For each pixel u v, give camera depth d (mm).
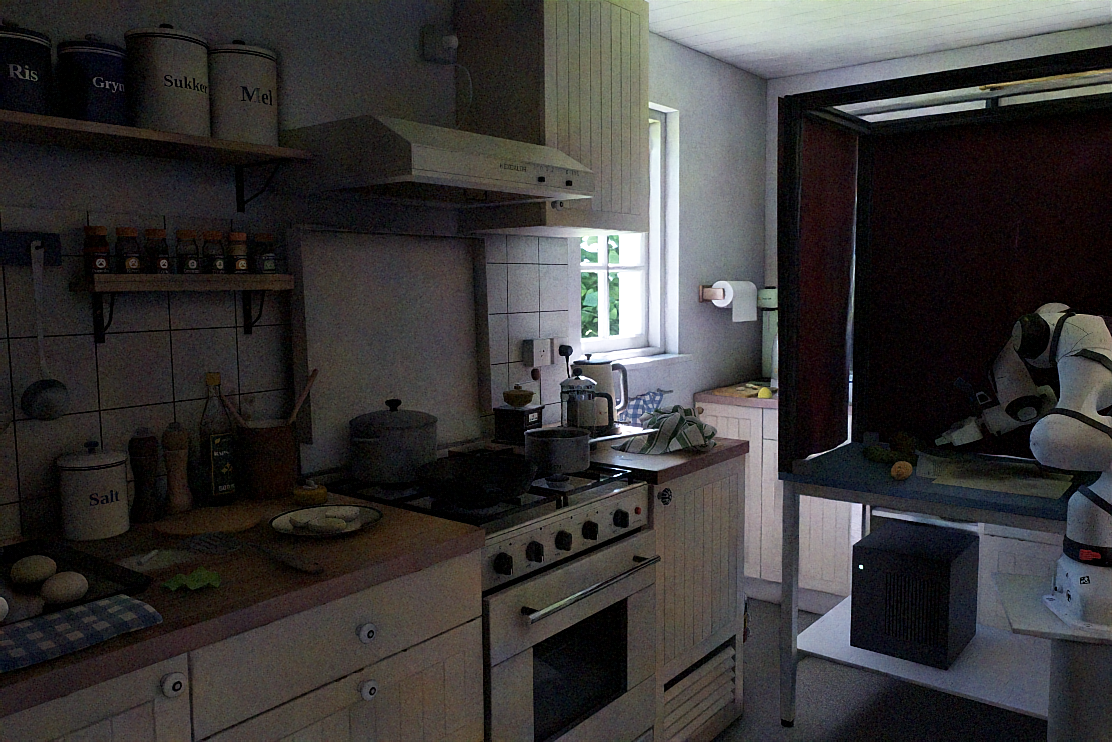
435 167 1704
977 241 2627
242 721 1245
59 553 1465
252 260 1923
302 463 1971
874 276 2828
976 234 2627
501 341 2587
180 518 1658
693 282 3488
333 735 1369
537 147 2100
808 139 2520
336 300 2037
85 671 1053
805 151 2514
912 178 2732
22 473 1580
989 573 2894
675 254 3392
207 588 1301
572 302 2864
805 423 2608
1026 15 2990
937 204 2693
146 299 1742
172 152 1689
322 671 1346
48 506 1618
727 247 3701
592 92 2358
